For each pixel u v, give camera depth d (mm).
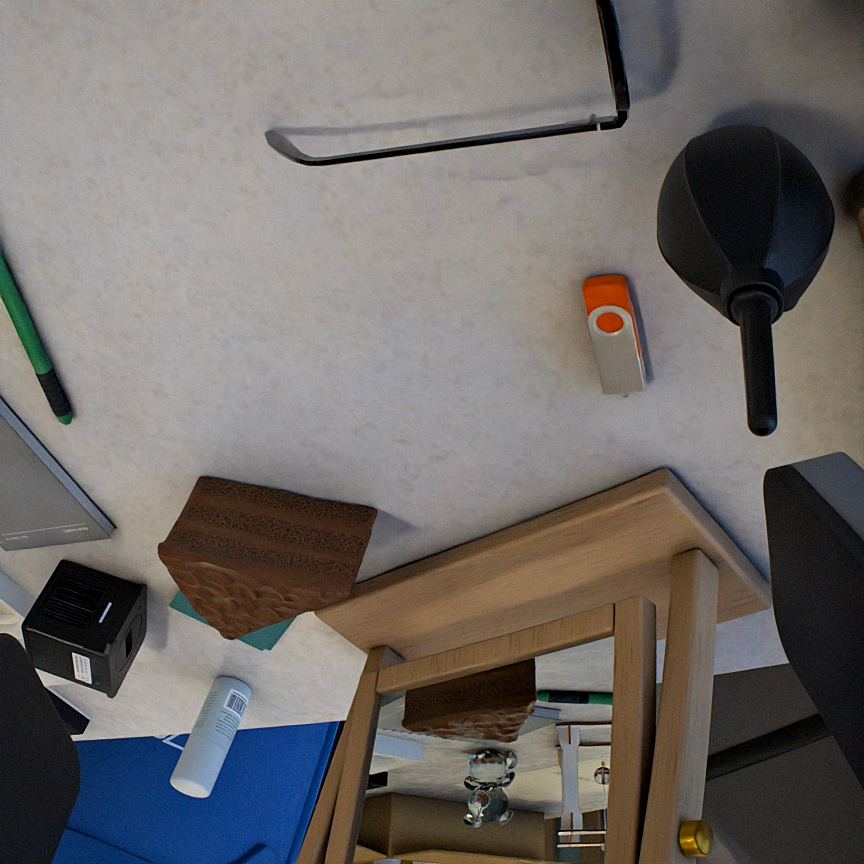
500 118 344
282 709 746
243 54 357
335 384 473
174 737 1469
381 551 558
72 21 368
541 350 417
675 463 438
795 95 296
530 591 514
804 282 263
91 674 658
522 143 348
